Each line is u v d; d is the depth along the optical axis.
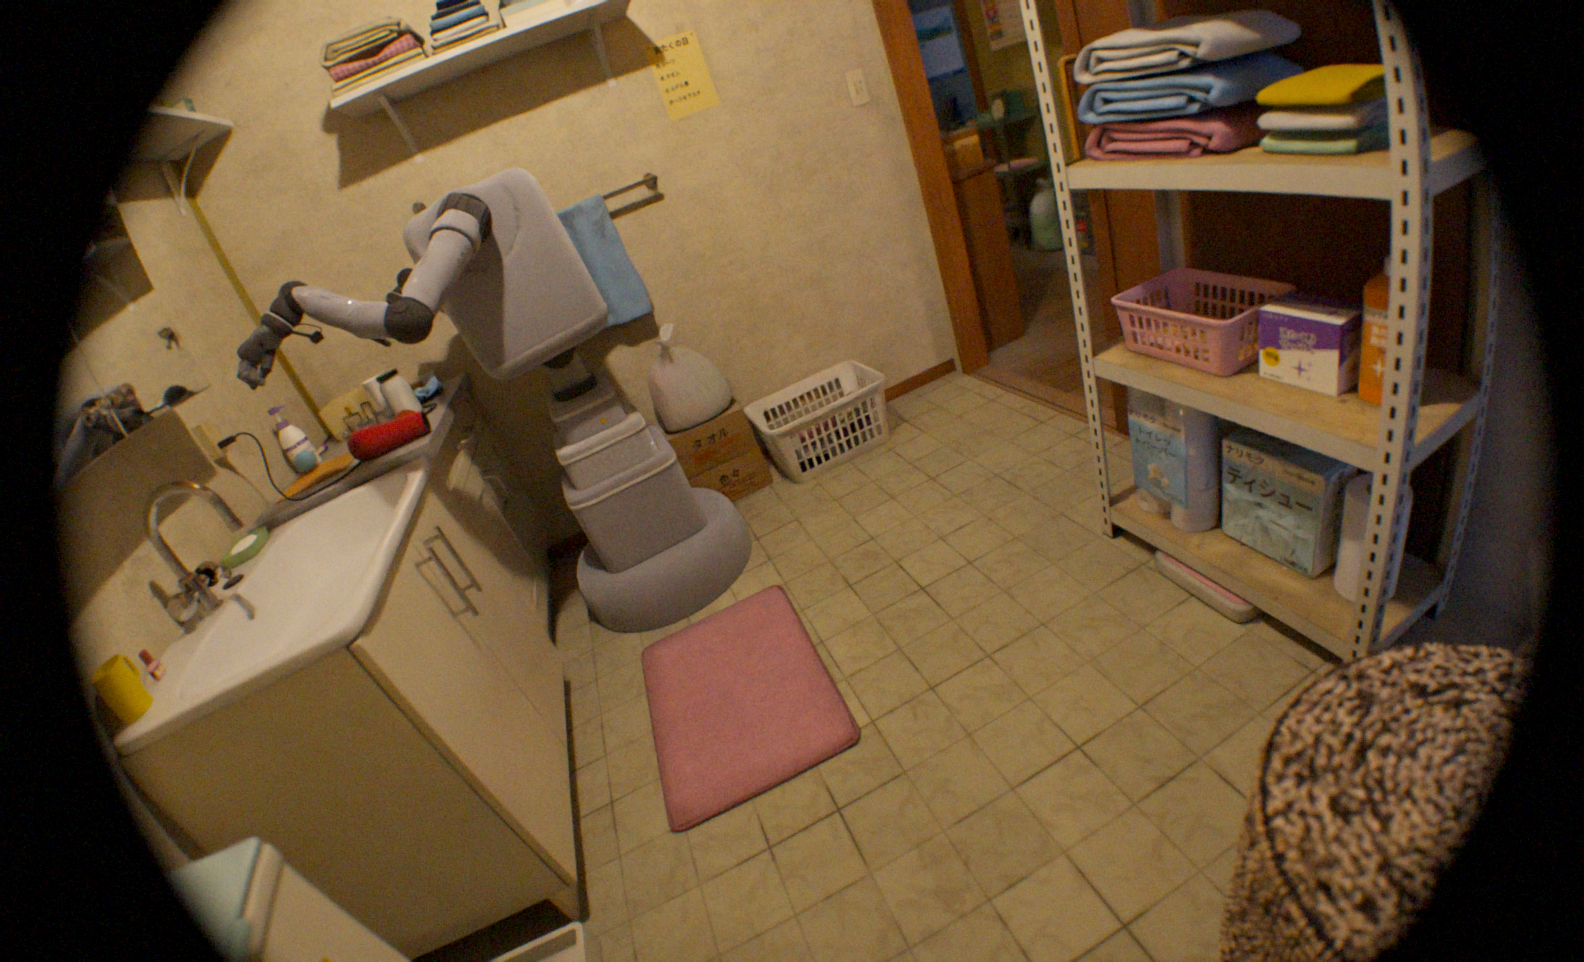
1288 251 1.254
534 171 2.055
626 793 1.461
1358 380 1.027
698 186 2.249
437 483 1.485
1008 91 3.980
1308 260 1.221
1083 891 0.987
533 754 1.290
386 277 2.012
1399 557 1.062
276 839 0.931
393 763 0.958
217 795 0.870
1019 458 2.118
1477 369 0.911
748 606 1.893
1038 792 1.161
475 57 1.745
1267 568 1.282
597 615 2.033
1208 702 1.189
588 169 2.110
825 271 2.519
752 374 2.569
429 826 1.021
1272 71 0.934
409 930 1.086
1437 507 1.166
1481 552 1.080
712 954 1.086
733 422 2.360
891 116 2.384
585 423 1.833
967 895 1.045
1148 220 1.568
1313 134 0.824
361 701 0.905
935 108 5.233
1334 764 0.625
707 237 2.323
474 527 1.658
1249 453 1.239
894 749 1.343
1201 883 0.930
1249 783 1.032
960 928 1.002
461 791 1.018
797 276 2.488
